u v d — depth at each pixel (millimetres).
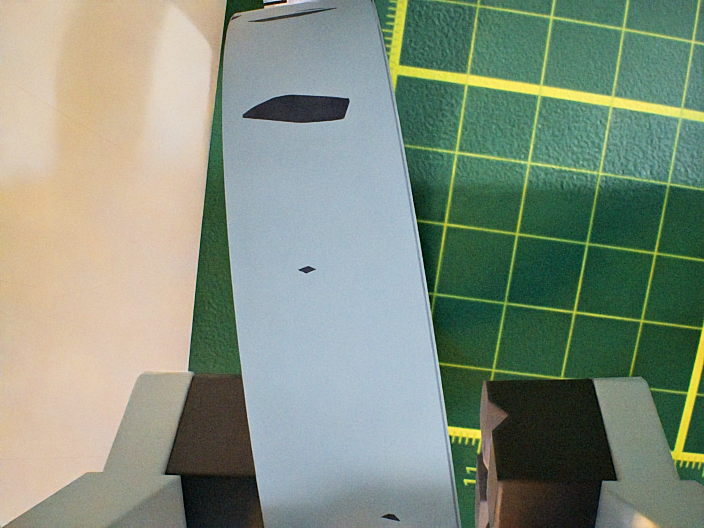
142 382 96
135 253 157
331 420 73
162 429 90
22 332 160
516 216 152
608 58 146
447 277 154
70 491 82
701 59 146
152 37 149
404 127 149
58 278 158
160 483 83
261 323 75
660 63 146
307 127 81
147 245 157
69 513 79
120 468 85
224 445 88
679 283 154
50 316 160
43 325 160
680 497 81
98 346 161
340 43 88
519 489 85
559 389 95
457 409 159
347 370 74
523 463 86
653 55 146
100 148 153
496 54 146
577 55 146
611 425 90
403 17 145
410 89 147
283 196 78
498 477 84
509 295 155
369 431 73
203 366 158
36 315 160
